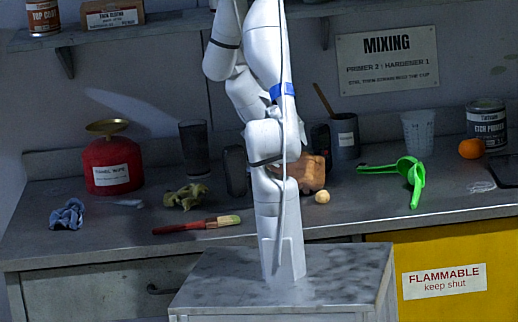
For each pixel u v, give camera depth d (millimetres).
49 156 3524
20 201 3382
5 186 3564
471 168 3256
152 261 2998
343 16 3466
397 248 3018
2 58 3461
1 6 3420
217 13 2815
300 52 3489
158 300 3026
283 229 2629
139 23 3285
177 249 2976
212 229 3029
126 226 3110
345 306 2518
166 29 3234
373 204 3078
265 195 2610
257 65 2626
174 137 3523
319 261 2749
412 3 3238
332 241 3001
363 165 3344
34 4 3273
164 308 3033
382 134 3543
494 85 3536
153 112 3521
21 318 3033
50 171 3536
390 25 3477
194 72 3494
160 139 3522
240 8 2786
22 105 3500
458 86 3533
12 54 3459
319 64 3501
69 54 3437
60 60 3322
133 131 3534
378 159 3408
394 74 3513
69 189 3429
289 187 2615
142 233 3051
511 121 3546
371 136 3543
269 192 2604
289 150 2582
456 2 3242
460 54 3507
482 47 3504
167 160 3540
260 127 2587
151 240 3000
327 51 3491
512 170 3150
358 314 2518
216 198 3242
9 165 3547
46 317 3029
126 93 3503
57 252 2985
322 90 3522
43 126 3520
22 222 3217
